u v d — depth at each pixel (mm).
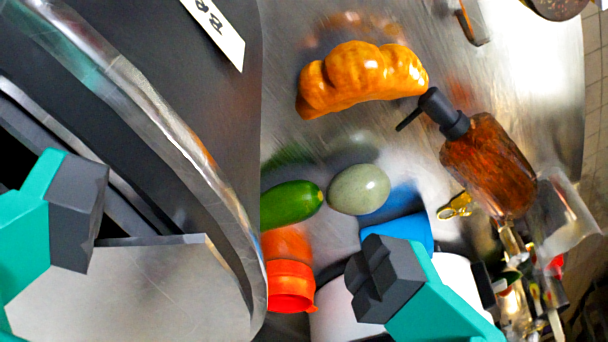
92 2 76
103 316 134
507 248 515
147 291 116
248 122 157
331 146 434
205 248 97
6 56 57
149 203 94
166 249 97
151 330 144
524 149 460
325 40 338
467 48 348
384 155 450
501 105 403
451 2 312
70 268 63
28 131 74
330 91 318
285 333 815
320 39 337
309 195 426
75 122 70
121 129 77
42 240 55
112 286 113
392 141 434
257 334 723
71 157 64
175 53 103
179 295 118
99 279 110
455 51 351
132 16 89
